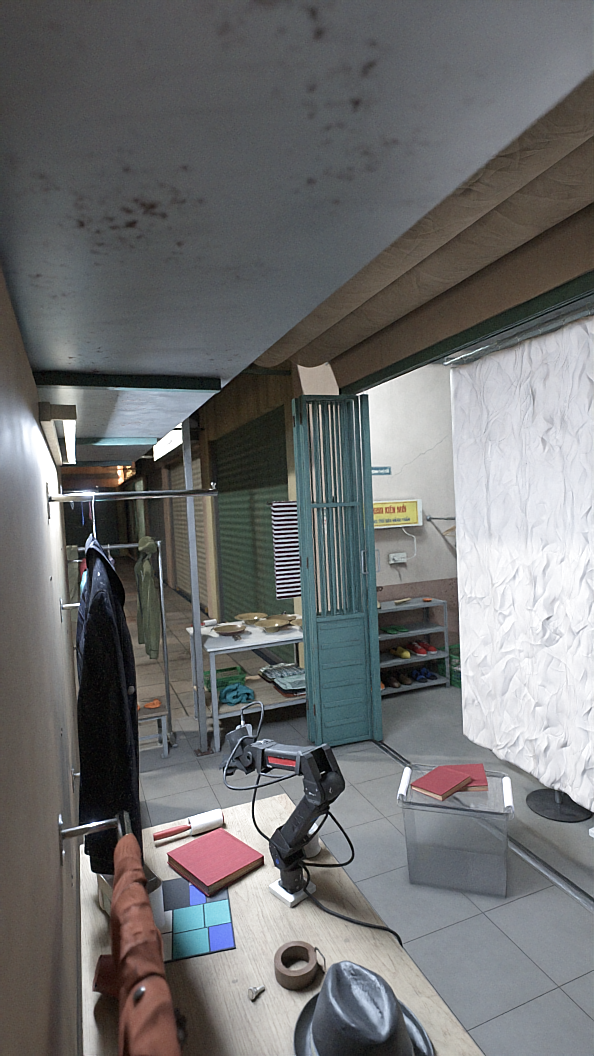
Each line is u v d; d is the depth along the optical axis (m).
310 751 1.367
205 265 0.743
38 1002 0.519
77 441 2.369
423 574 5.409
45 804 0.738
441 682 5.124
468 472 3.206
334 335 3.540
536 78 0.435
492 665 3.137
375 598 4.000
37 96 0.429
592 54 0.414
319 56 0.404
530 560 2.785
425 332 3.149
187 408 1.802
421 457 5.365
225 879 1.507
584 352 2.429
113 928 0.777
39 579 0.911
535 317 2.506
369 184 0.571
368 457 3.948
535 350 2.680
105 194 0.566
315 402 3.881
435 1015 1.104
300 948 1.255
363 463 3.965
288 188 0.571
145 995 0.624
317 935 1.323
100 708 1.193
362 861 2.737
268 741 1.540
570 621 2.597
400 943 1.307
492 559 3.036
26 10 0.355
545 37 0.396
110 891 1.377
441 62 0.415
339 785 1.351
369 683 4.064
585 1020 1.861
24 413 0.830
